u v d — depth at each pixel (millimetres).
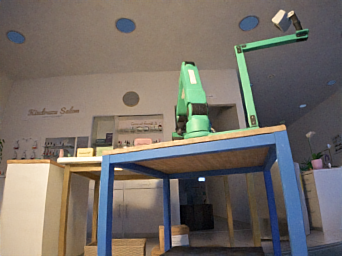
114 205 2863
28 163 1235
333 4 2461
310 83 4497
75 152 3466
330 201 2274
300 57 3632
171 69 3950
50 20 2695
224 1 2561
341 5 2448
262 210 2233
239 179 3685
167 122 3635
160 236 1291
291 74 4167
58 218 1294
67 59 3525
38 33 2893
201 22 2901
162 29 3009
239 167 1056
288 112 6059
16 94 3871
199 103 922
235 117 3799
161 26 2954
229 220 1677
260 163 968
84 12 2633
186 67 1093
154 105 3749
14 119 3687
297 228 439
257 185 2342
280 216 2048
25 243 1076
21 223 1113
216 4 2607
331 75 4165
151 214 2821
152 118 3595
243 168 1040
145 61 3699
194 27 2989
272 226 911
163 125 3616
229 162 910
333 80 4332
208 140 581
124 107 3740
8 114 3725
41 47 3182
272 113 6105
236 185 3862
